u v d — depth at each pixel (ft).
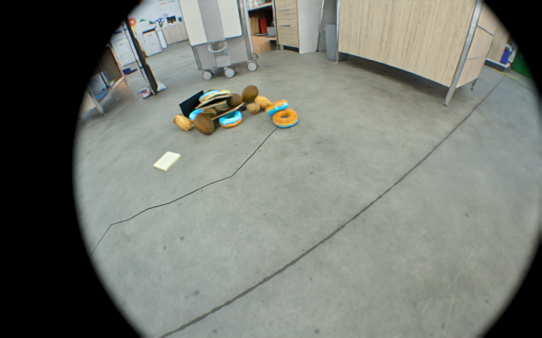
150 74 2.925
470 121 2.318
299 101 2.656
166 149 1.940
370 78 3.458
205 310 0.837
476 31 1.756
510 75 6.210
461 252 1.028
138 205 1.349
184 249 1.100
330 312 0.859
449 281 0.907
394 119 2.265
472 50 2.029
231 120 2.125
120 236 1.113
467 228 1.150
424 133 2.042
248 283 0.972
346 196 1.423
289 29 5.028
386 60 3.108
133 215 1.269
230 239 1.174
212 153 1.843
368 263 1.049
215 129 2.188
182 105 2.185
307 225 1.254
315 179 1.556
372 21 2.874
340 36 3.664
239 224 1.259
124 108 3.269
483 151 1.803
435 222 1.216
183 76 4.505
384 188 1.468
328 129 2.095
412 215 1.274
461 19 1.738
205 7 2.524
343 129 2.092
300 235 1.201
